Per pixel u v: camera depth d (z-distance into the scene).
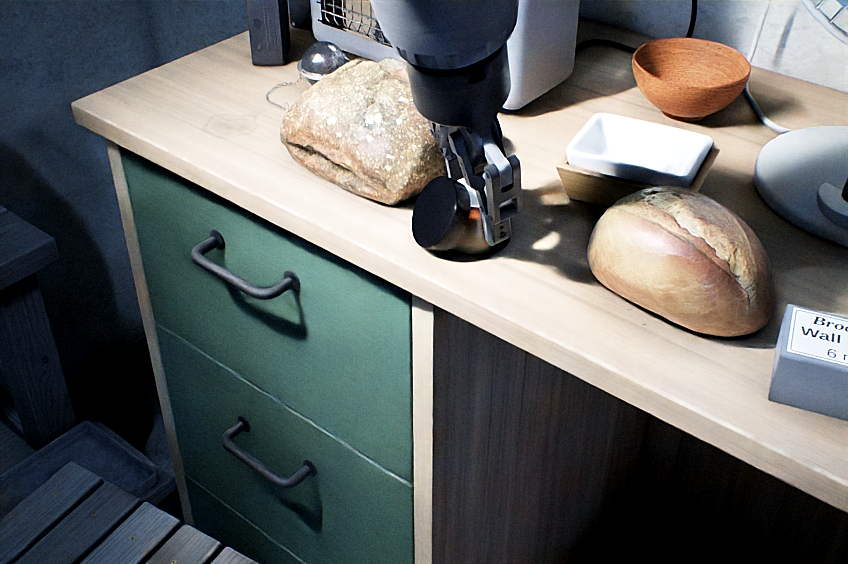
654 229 0.698
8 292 1.288
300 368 1.002
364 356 0.918
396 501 0.997
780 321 0.735
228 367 1.101
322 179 0.898
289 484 1.060
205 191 0.967
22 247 1.277
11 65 1.649
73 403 1.959
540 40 0.966
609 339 0.717
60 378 1.411
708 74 1.030
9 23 1.620
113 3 1.765
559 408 1.145
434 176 0.865
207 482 1.281
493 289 0.765
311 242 0.857
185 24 1.775
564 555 1.366
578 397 1.183
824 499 0.622
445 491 0.973
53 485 1.178
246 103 1.023
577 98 1.040
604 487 1.403
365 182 0.855
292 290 0.942
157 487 1.385
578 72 1.093
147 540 1.114
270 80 1.069
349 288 0.885
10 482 1.384
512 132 0.976
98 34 1.763
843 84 1.061
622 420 1.357
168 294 1.115
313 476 1.082
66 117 1.771
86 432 1.465
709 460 1.417
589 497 1.363
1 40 1.619
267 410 1.087
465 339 0.890
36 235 1.300
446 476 0.963
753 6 1.086
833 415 0.650
